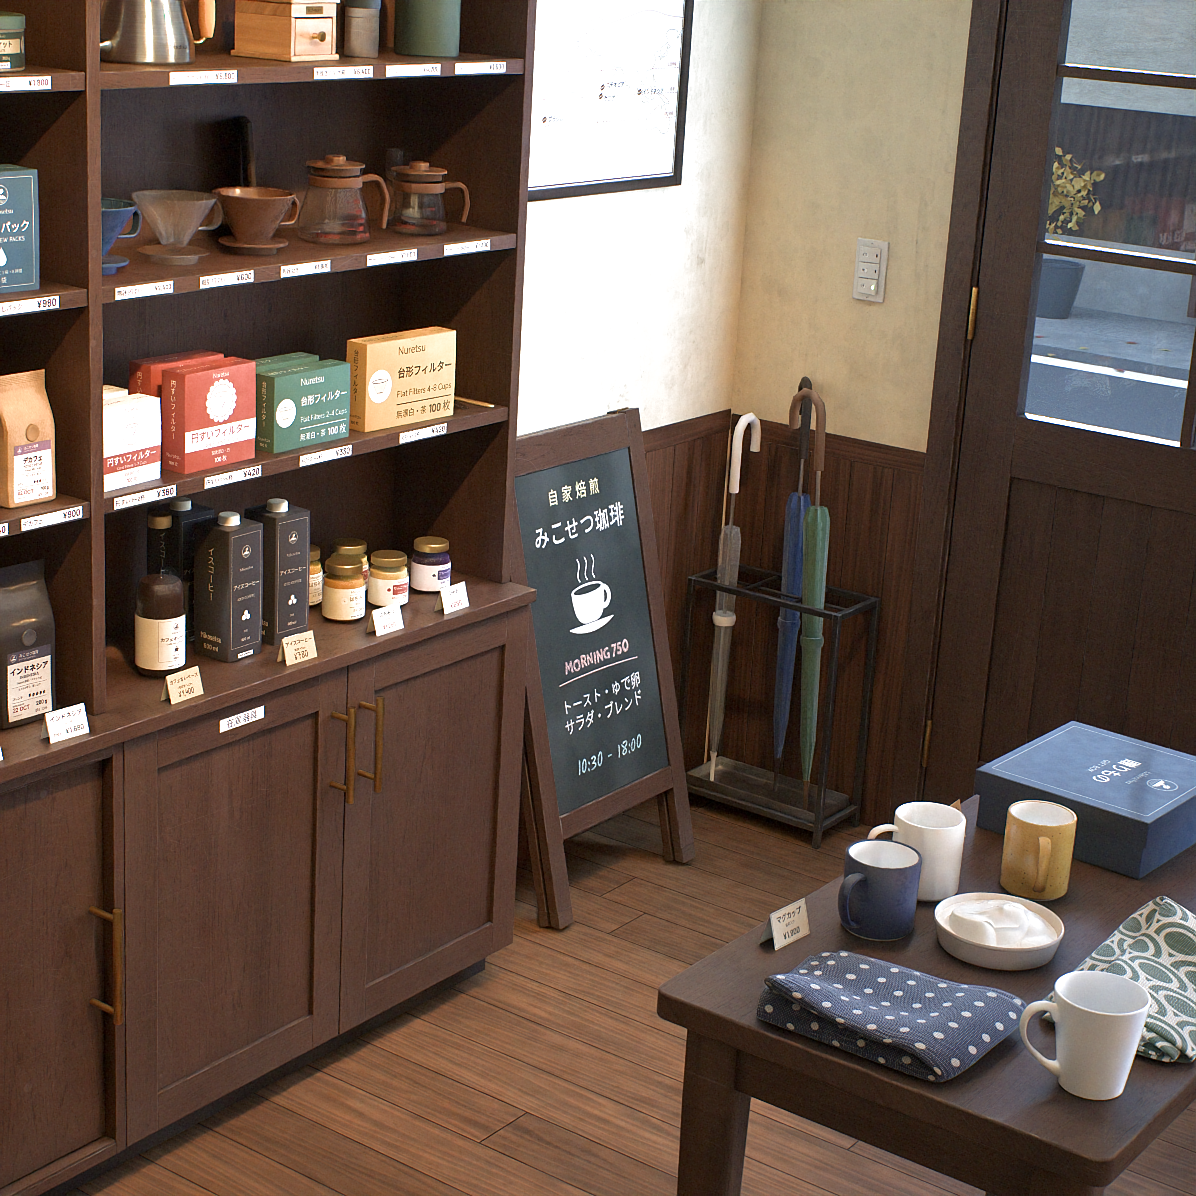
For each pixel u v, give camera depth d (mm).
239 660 3264
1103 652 4269
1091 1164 2012
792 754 4739
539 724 4042
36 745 2901
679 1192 2353
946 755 4513
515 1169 3323
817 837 4522
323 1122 3420
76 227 2832
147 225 3221
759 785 4729
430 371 3471
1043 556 4303
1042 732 4383
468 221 3586
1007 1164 2119
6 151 2881
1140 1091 2131
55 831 2967
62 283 2870
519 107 3479
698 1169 2330
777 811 4589
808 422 4469
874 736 4608
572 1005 3829
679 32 4184
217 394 3107
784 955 2368
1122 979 2142
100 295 2859
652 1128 3457
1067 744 2816
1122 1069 2100
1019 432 4269
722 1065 2281
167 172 3229
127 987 3116
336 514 3696
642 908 4217
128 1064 3153
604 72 4023
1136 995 2130
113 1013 3064
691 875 4374
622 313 4256
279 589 3312
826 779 4492
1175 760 2783
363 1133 3396
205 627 3260
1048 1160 2038
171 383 3065
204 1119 3408
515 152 3501
